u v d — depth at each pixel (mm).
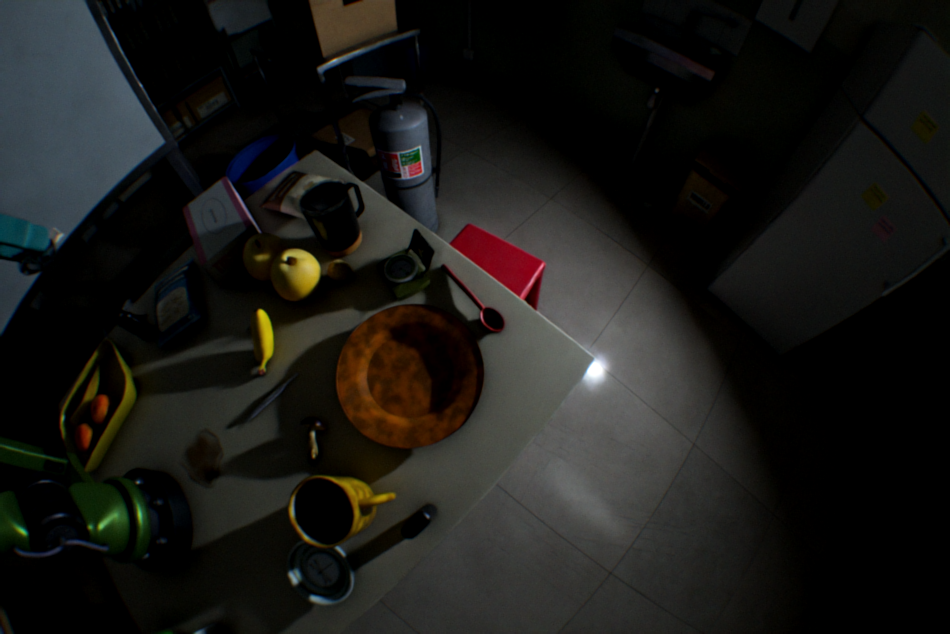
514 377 465
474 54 1960
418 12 1900
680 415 1154
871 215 565
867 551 729
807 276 901
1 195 220
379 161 1106
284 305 507
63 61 214
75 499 186
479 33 1786
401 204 1269
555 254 1472
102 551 183
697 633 746
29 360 650
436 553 941
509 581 900
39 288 414
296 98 2183
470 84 2196
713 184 1266
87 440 328
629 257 1482
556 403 450
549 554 942
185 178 716
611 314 1346
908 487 765
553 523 991
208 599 287
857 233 641
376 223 585
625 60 1134
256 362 462
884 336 717
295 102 2149
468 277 536
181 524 314
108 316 993
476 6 1615
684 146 1490
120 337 466
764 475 1019
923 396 591
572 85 1698
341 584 323
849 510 869
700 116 1297
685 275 1451
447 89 2153
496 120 1953
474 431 431
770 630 681
